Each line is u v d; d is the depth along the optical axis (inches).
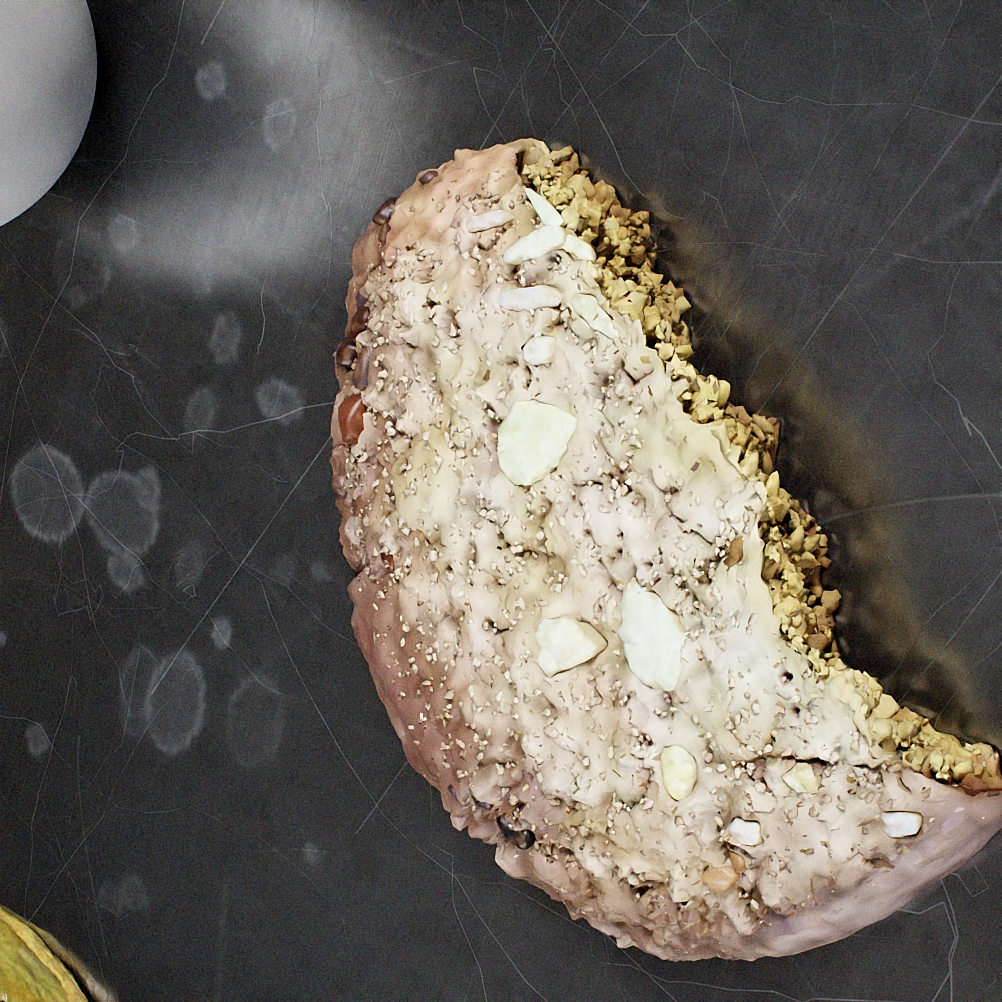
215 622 9.93
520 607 8.27
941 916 7.87
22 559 10.68
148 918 10.22
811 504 8.14
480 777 8.56
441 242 8.63
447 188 8.68
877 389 7.98
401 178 9.25
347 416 8.85
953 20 7.77
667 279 8.49
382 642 8.87
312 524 9.58
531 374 8.23
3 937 10.76
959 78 7.76
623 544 7.97
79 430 10.42
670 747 7.97
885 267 7.95
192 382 9.98
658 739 7.99
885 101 7.93
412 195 8.84
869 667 8.02
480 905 9.09
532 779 8.39
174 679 10.09
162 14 10.05
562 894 8.51
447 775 8.75
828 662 7.83
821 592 8.06
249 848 9.84
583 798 8.17
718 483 7.78
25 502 10.66
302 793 9.65
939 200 7.82
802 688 7.65
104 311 10.31
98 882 10.41
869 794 7.58
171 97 10.02
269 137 9.68
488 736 8.49
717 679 7.81
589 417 8.09
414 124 9.20
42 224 10.54
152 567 10.16
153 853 10.19
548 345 8.15
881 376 7.97
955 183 7.78
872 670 8.01
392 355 8.74
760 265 8.25
